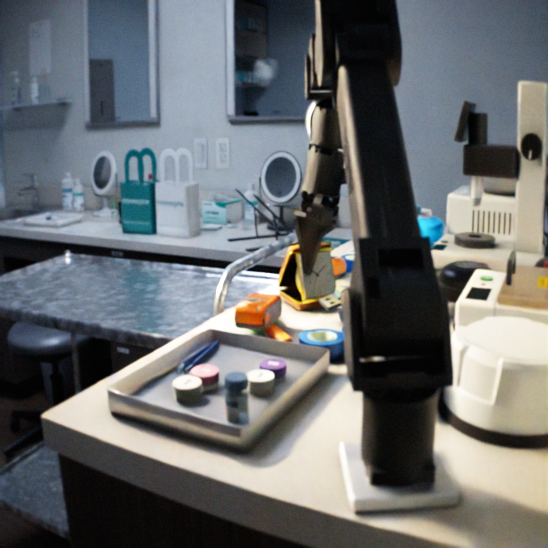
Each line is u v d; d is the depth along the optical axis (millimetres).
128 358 2393
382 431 447
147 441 545
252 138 2562
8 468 1800
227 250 2060
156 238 2282
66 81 3021
